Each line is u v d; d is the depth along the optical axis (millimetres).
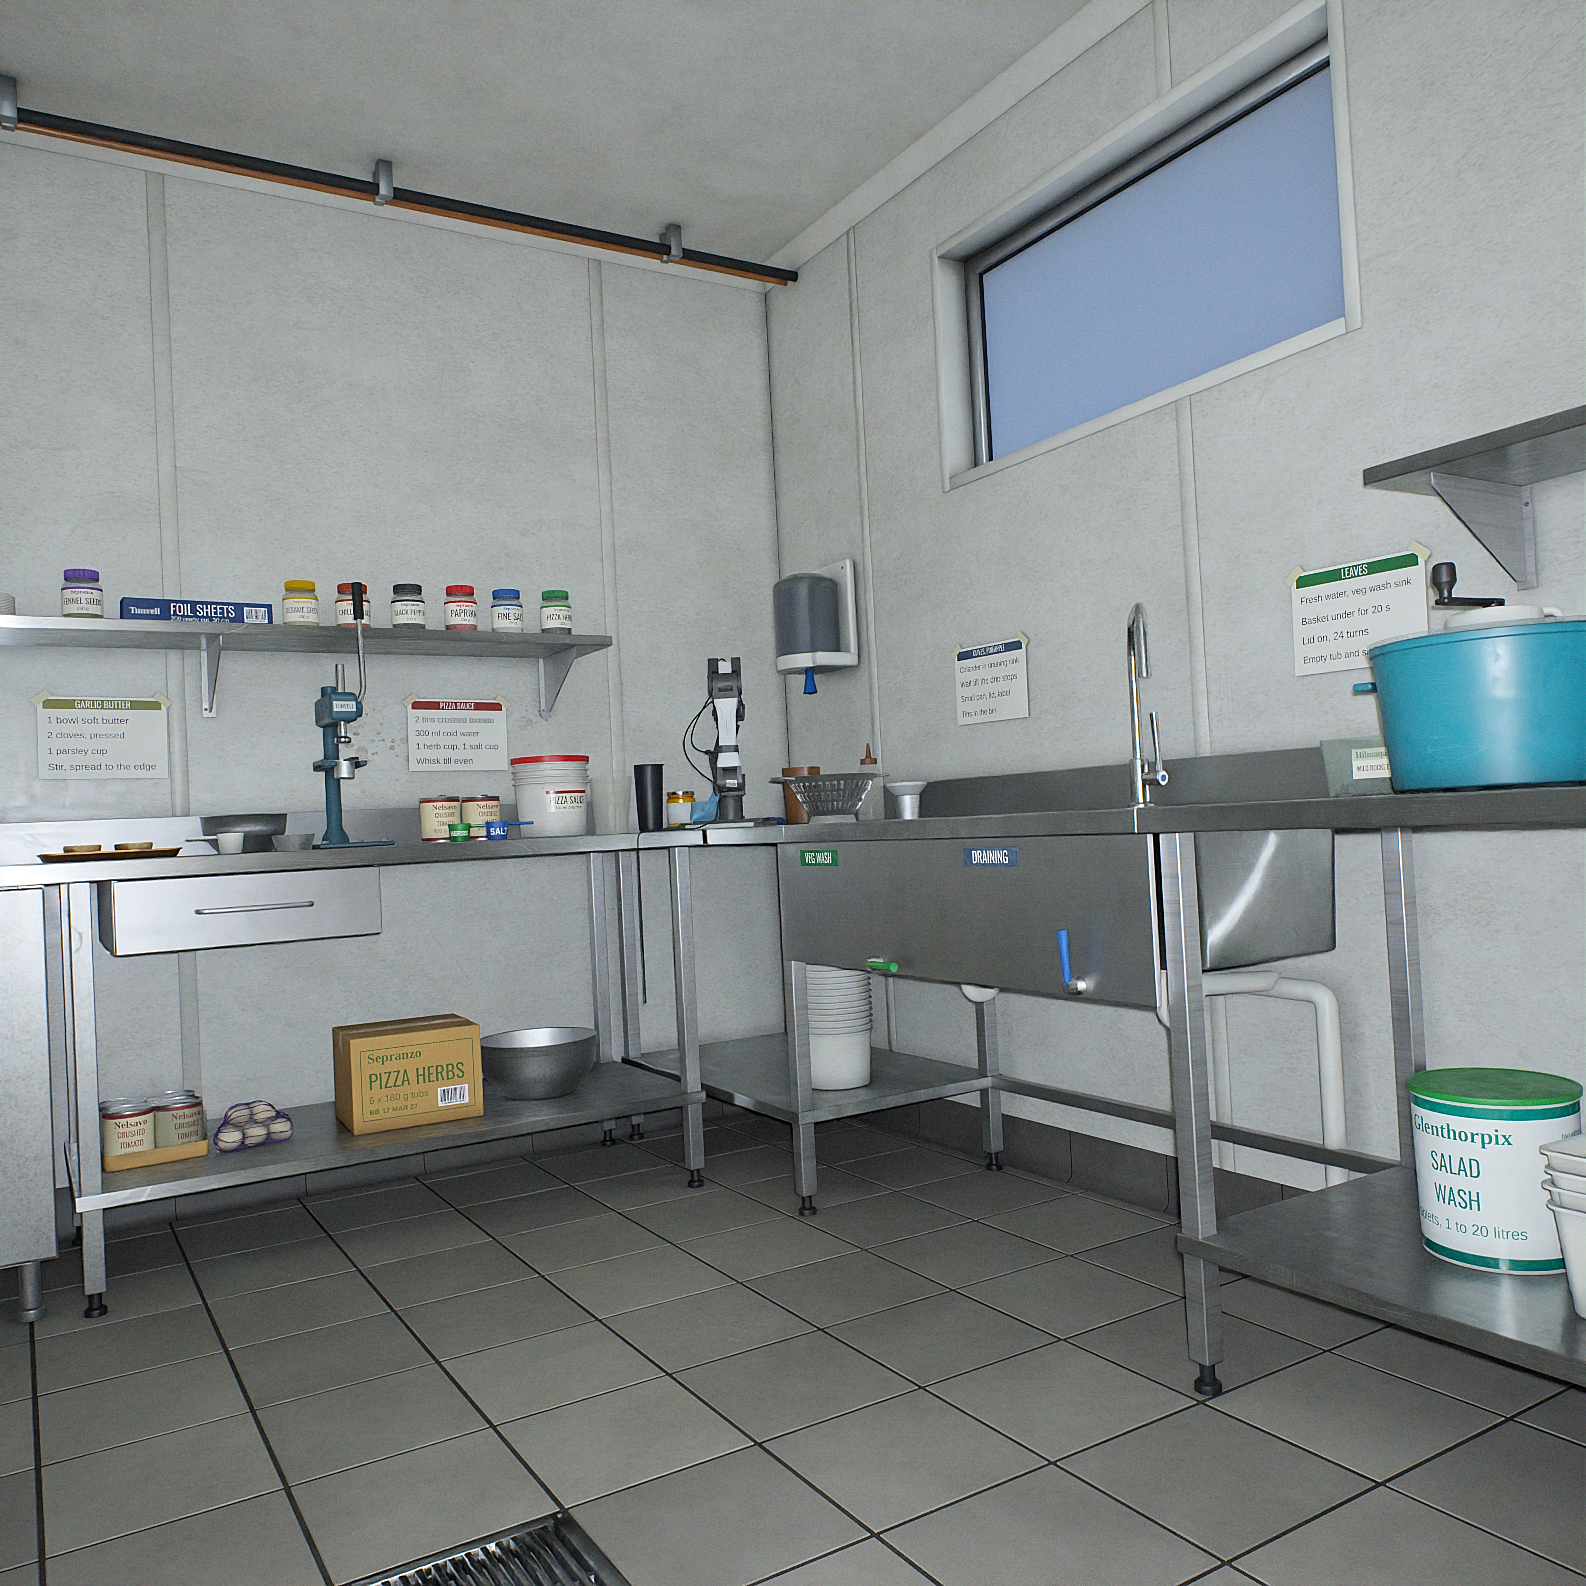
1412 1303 1671
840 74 3100
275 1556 1649
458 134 3277
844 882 2736
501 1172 3483
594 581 3862
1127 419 2887
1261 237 2708
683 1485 1774
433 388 3632
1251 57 2593
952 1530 1629
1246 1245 1920
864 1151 3507
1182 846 1979
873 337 3714
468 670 3649
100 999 3135
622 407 3936
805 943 2879
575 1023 3768
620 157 3430
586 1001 3789
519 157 3403
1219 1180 2739
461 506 3659
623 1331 2332
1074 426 3195
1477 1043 2246
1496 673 1631
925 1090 3139
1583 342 2059
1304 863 2232
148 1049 3185
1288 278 2655
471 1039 3080
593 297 3899
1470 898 2248
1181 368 2902
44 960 2509
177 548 3267
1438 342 2265
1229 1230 1991
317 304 3477
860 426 3779
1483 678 1640
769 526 4192
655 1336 2301
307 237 3471
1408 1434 1813
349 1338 2365
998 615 3288
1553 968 2131
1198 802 2722
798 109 3243
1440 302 2259
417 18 2807
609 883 3844
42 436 3124
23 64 2898
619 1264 2694
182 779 3249
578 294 3877
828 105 3232
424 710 3573
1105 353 3098
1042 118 3092
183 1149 2797
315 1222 3110
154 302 3264
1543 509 2120
